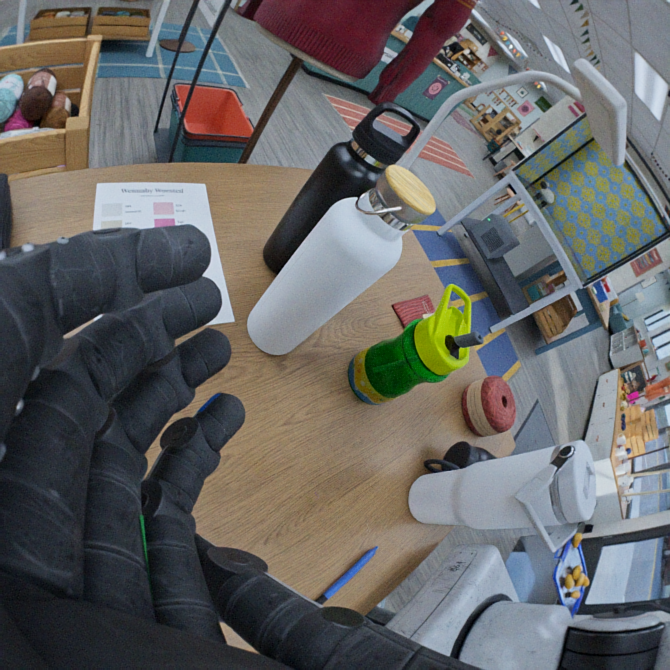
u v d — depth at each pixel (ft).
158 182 1.298
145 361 0.292
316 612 0.222
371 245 0.769
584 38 6.880
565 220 6.850
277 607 0.232
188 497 0.333
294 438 1.207
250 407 1.163
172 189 1.322
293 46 1.627
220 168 1.548
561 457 0.815
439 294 2.181
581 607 4.567
